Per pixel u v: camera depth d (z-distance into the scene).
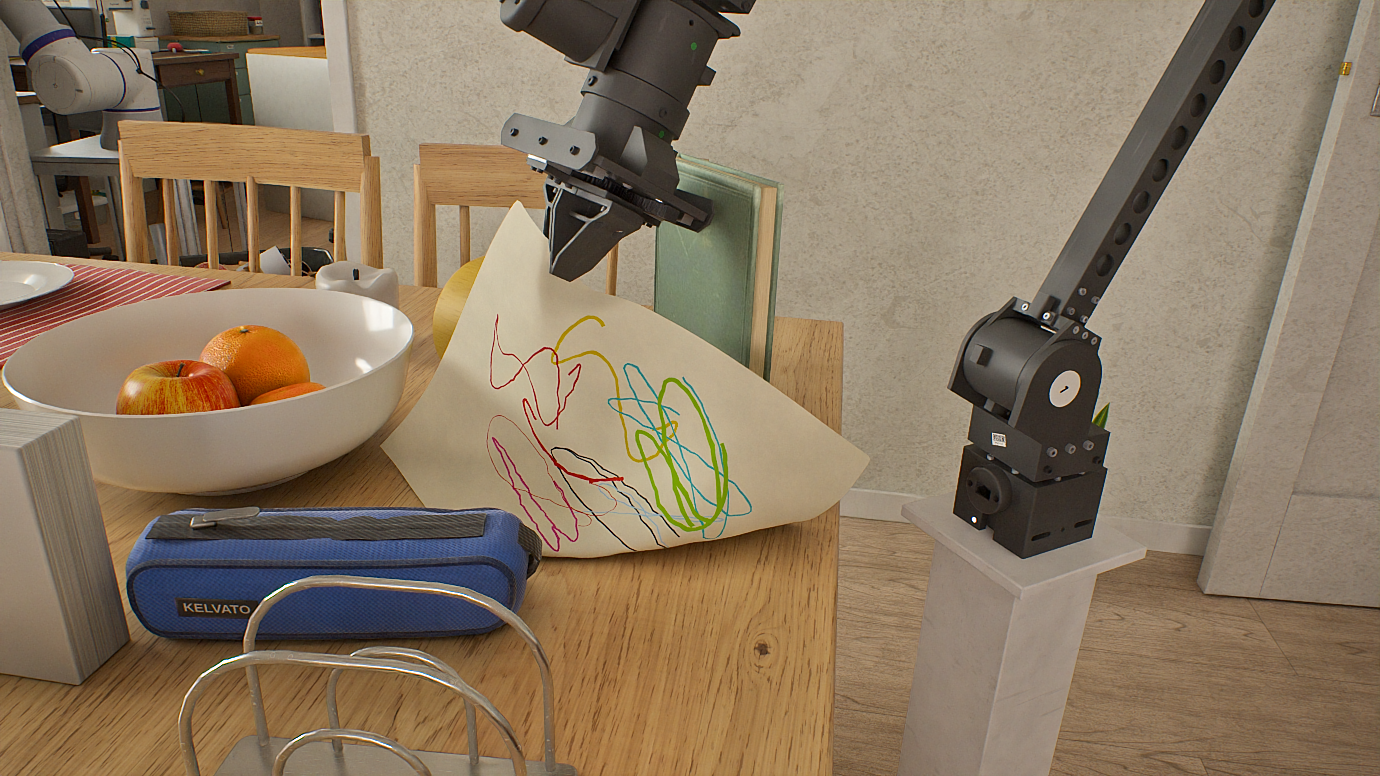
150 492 0.607
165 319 0.710
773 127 1.826
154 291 0.997
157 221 4.351
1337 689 1.605
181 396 0.584
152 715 0.422
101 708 0.424
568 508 0.573
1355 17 1.595
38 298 0.962
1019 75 1.718
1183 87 0.698
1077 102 1.718
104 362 0.674
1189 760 1.440
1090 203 0.734
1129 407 1.913
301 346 0.748
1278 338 1.646
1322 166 1.547
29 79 3.481
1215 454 1.919
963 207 1.822
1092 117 1.724
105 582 0.448
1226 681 1.616
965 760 0.857
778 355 0.886
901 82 1.756
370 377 0.586
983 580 0.801
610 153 0.522
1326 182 1.540
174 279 1.035
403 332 0.687
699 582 0.535
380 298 0.826
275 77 4.448
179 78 4.477
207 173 1.314
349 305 0.734
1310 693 1.593
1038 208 1.799
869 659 1.642
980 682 0.823
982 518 0.805
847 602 1.798
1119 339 1.865
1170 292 1.815
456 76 1.892
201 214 4.644
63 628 0.425
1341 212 1.556
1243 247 1.763
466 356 0.622
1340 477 1.745
